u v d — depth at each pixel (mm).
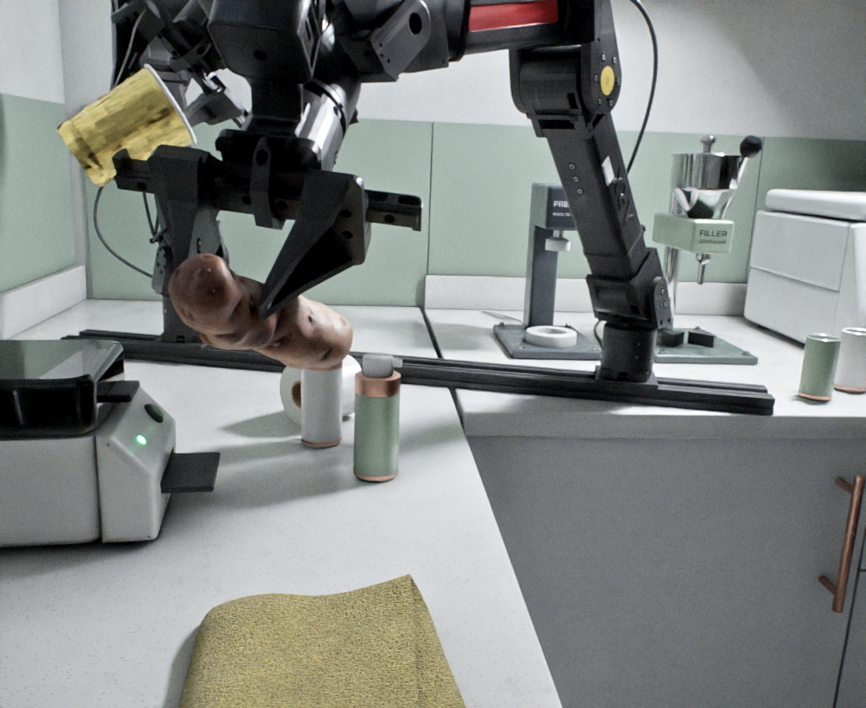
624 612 968
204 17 771
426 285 1446
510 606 490
